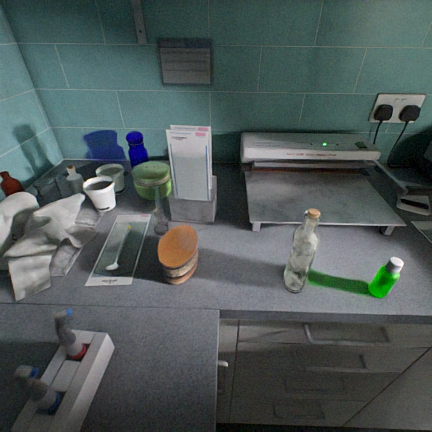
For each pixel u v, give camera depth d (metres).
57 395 0.305
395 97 0.776
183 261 0.471
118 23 0.688
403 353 0.584
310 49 0.713
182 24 0.686
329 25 0.679
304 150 0.714
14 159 0.724
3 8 0.674
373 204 0.635
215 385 0.360
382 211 0.612
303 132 0.859
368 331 0.527
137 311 0.451
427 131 0.846
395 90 0.772
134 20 0.683
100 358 0.358
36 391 0.272
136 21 0.680
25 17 0.685
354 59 0.725
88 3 0.664
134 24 0.689
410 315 0.451
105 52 0.730
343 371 0.565
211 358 0.389
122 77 0.769
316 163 0.756
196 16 0.674
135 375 0.369
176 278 0.485
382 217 0.593
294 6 0.657
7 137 0.699
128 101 0.812
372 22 0.673
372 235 0.619
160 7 0.665
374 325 0.512
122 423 0.325
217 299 0.472
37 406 0.302
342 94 0.783
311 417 0.788
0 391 0.352
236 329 0.537
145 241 0.595
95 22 0.688
